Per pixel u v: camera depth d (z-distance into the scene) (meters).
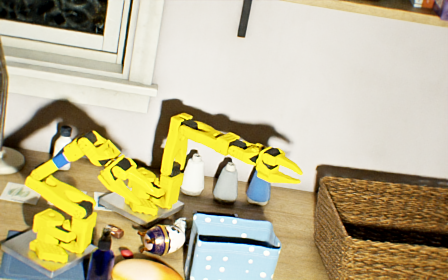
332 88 2.539
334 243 2.209
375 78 2.530
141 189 2.374
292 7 2.450
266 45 2.489
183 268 2.199
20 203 2.332
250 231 2.161
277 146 2.602
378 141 2.602
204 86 2.530
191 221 2.296
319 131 2.587
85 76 2.484
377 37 2.486
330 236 2.256
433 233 2.468
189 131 2.234
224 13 2.453
